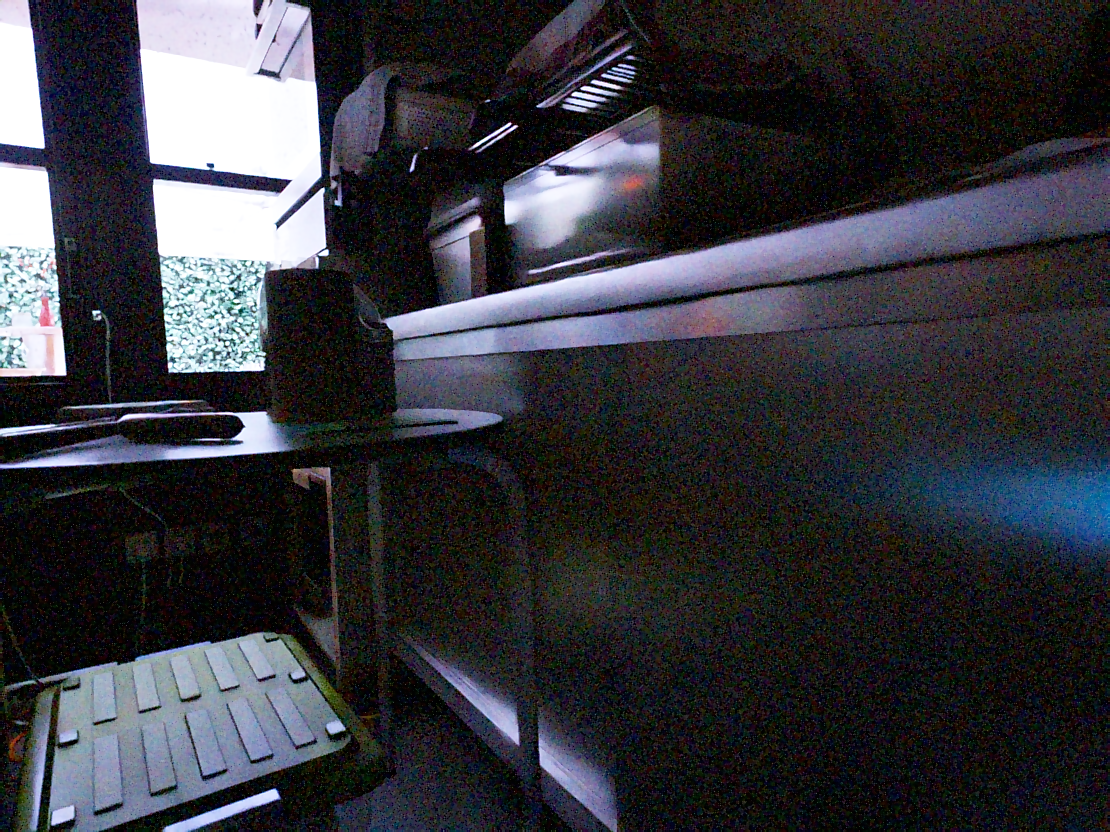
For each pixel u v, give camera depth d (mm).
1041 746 460
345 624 1643
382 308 1652
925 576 516
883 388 533
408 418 941
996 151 744
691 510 722
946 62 1115
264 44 1780
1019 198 434
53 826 748
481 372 1173
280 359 924
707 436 695
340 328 940
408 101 1311
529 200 1107
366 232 1634
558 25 1024
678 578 747
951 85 1111
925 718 524
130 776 842
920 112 1153
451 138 1371
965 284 475
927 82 1141
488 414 1018
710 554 703
